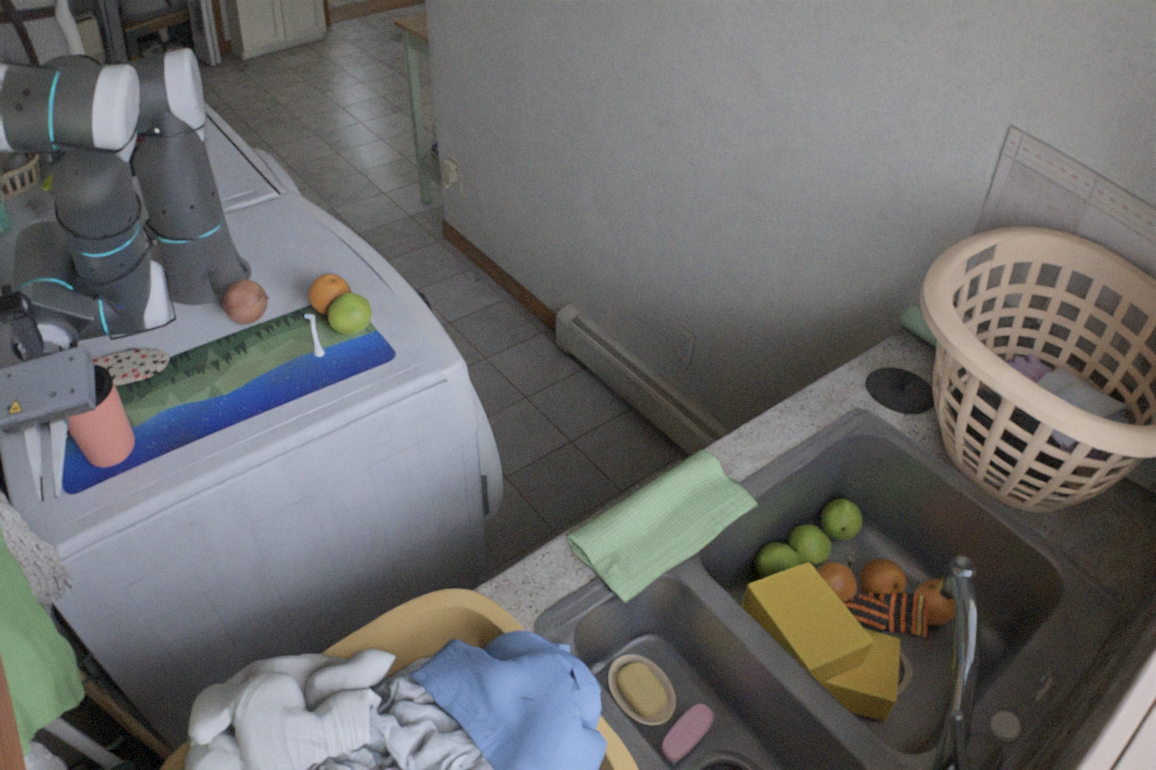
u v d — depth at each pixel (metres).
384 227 3.339
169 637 1.182
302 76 4.564
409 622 0.781
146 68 1.084
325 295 1.274
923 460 1.183
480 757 0.630
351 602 1.434
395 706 0.647
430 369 1.231
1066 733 0.798
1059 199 1.220
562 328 2.660
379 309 1.341
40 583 0.884
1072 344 1.232
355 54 4.833
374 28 5.208
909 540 1.256
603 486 2.318
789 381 1.961
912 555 1.260
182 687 1.269
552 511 2.245
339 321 1.243
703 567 1.035
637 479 2.342
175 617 1.167
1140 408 1.221
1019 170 1.261
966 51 1.248
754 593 1.098
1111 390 1.185
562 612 0.976
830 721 0.882
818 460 1.193
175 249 1.274
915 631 1.176
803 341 1.865
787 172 1.694
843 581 1.169
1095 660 0.929
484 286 3.046
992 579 1.147
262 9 4.604
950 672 1.132
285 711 0.589
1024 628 1.097
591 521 1.068
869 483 1.279
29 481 1.036
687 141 1.902
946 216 1.429
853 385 1.306
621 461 2.393
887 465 1.237
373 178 3.650
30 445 0.869
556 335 2.717
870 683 1.050
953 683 0.778
